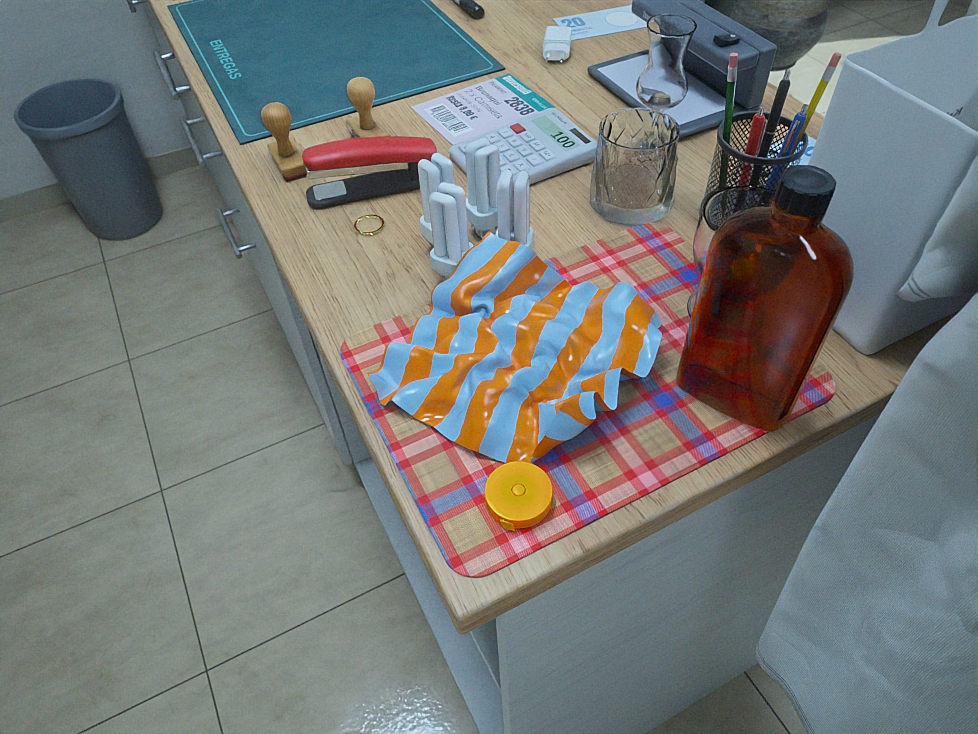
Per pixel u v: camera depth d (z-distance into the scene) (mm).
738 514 652
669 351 626
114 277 2118
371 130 841
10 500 1632
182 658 1392
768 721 1293
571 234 735
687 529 611
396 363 605
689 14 865
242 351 1913
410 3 1095
